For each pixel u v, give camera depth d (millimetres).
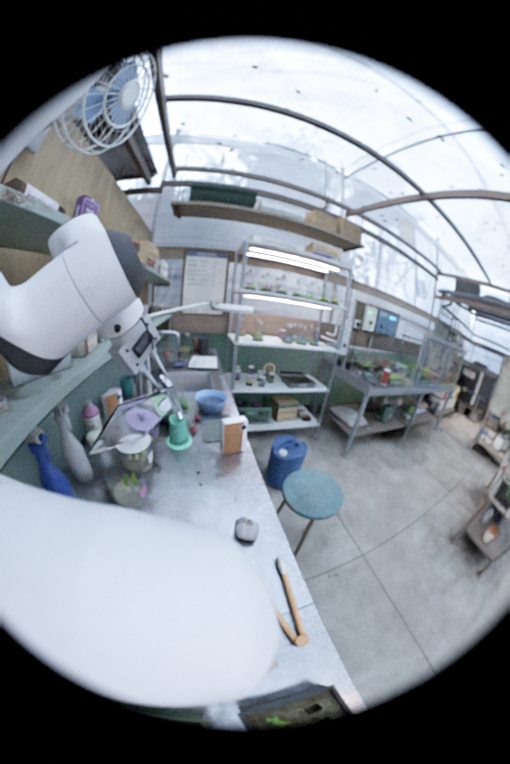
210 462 608
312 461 1884
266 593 51
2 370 248
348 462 1879
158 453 606
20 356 107
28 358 116
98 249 124
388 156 859
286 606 232
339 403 2900
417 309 2496
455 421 2856
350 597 668
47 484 270
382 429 2105
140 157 765
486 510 774
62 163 178
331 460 1906
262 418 2044
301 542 822
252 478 565
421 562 745
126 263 146
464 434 2377
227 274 1792
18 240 156
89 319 151
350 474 1715
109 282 142
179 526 69
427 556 770
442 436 2345
